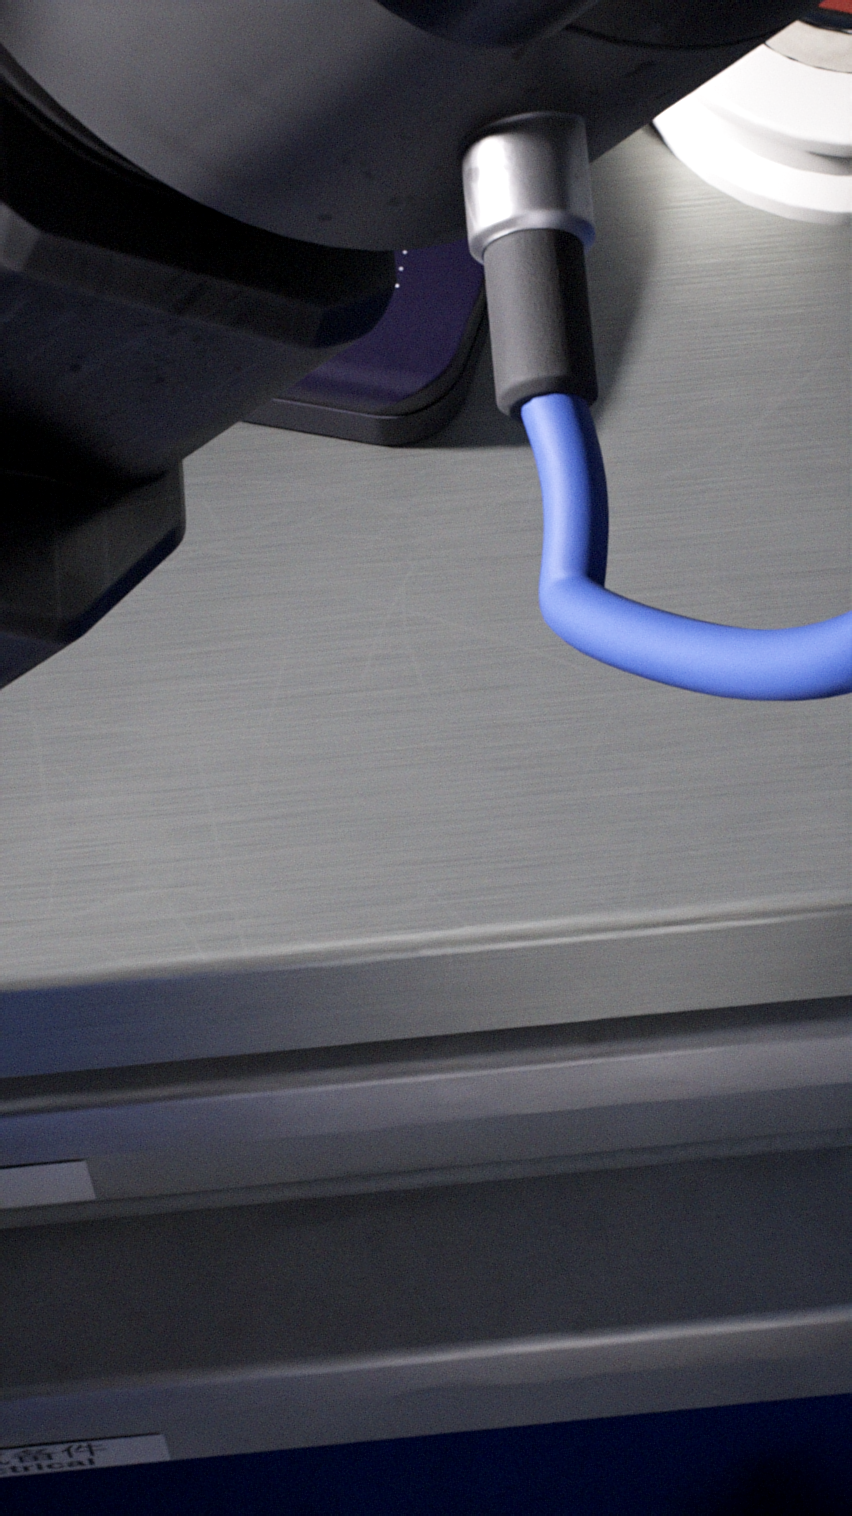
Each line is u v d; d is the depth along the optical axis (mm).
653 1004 653
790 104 652
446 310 648
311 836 630
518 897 626
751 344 663
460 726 637
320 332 407
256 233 404
